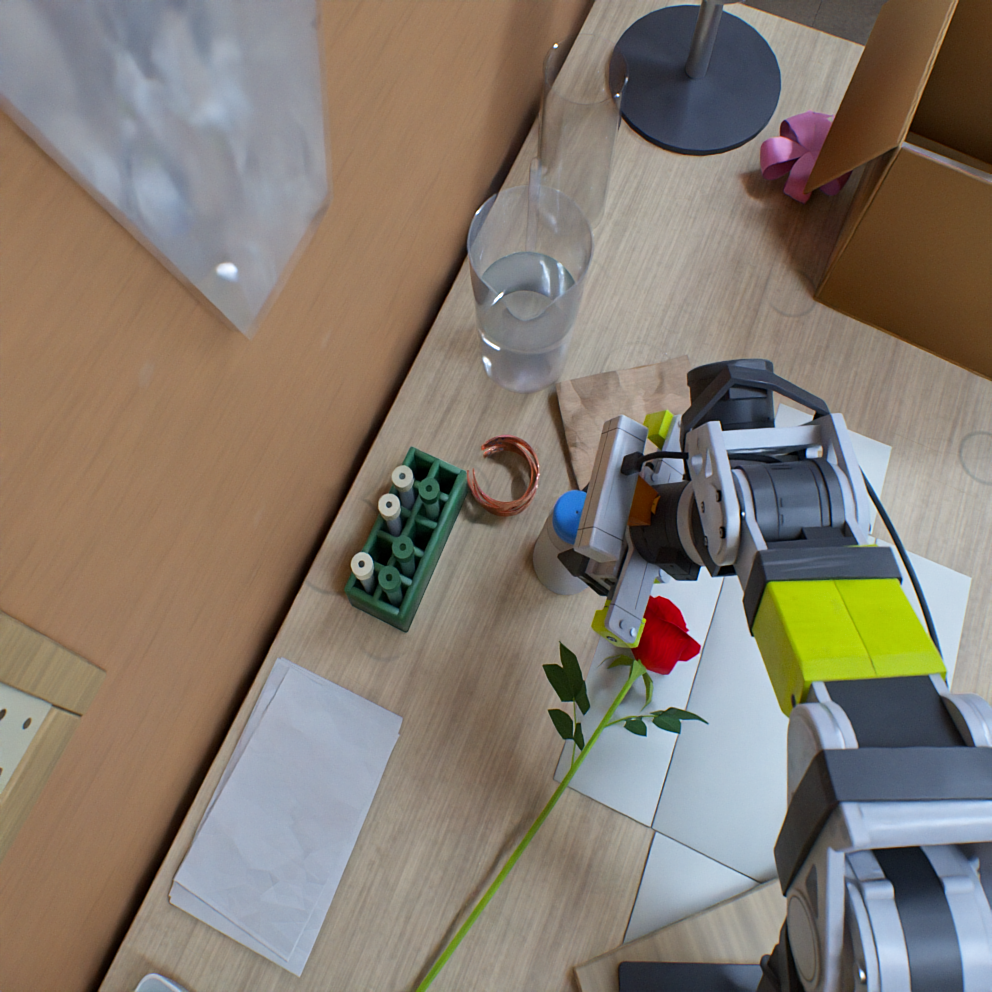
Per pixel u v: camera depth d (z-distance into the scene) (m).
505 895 0.695
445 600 0.783
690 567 0.591
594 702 0.745
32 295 0.380
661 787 0.718
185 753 0.730
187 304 0.495
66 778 0.558
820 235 0.911
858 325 0.871
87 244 0.401
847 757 0.349
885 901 0.356
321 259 0.638
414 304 0.875
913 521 0.797
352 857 0.708
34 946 0.598
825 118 0.915
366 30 0.578
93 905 0.665
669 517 0.588
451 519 0.784
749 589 0.453
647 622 0.718
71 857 0.603
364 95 0.609
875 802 0.339
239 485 0.643
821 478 0.471
